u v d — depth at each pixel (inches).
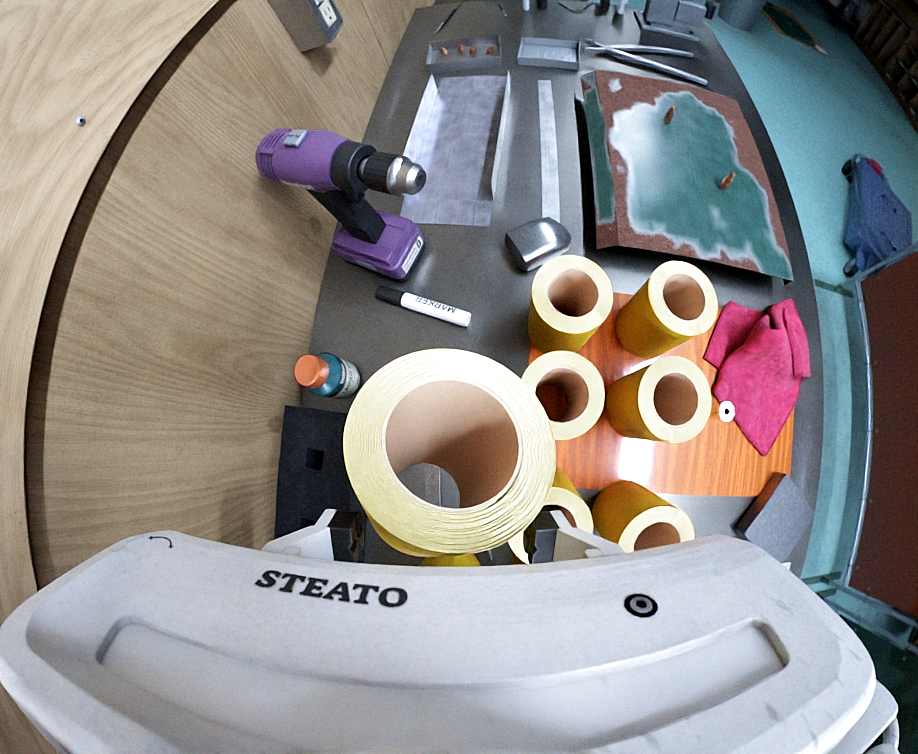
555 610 2.46
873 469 27.99
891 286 24.88
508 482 4.47
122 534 7.63
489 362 5.42
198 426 11.44
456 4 21.92
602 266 16.15
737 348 13.39
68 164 4.26
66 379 5.95
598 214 15.29
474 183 18.14
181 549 2.82
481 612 2.50
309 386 14.66
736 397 13.41
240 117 10.36
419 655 2.02
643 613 2.24
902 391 23.42
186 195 9.17
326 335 18.65
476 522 4.14
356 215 13.97
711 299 10.54
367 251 16.15
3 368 3.68
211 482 12.12
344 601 2.55
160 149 7.45
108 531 7.10
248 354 14.10
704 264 15.00
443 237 18.05
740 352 12.91
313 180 10.32
